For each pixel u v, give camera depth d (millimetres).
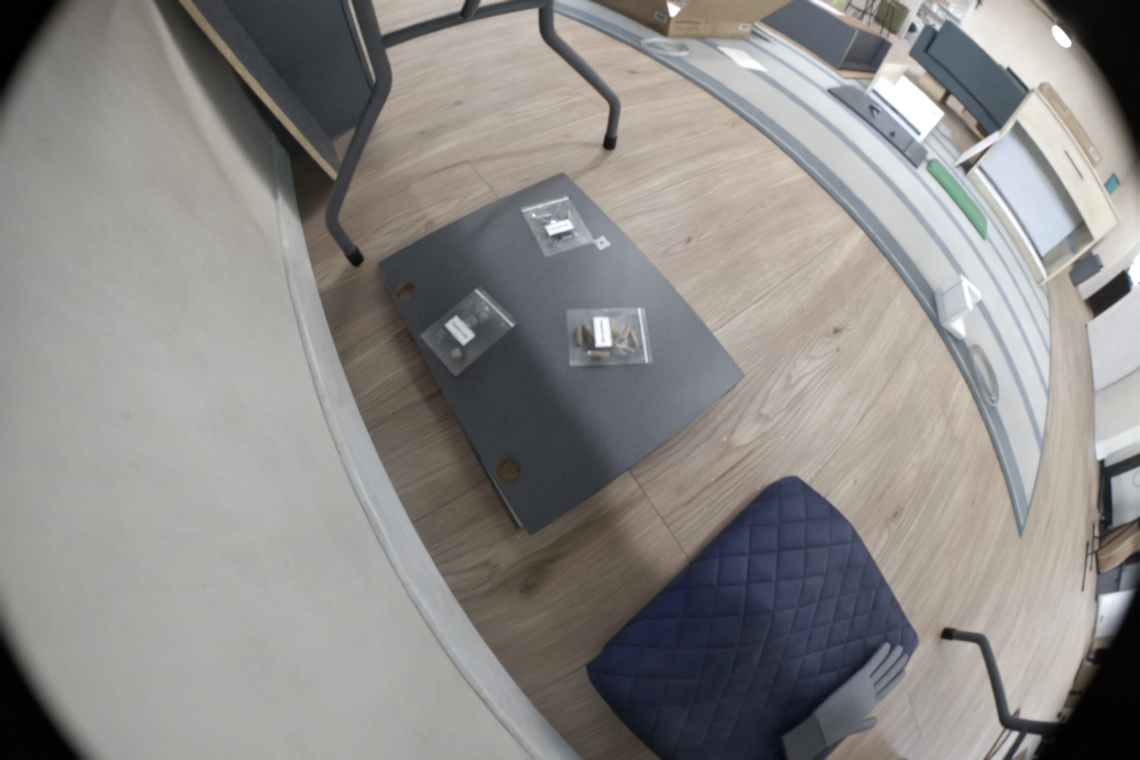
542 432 483
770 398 540
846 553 363
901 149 886
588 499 485
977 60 840
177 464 145
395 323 573
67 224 72
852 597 342
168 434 147
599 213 619
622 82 863
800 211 700
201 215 270
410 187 686
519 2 349
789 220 685
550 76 865
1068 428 495
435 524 466
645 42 977
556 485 459
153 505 111
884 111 1017
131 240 146
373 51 314
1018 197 816
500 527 469
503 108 795
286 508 243
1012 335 623
